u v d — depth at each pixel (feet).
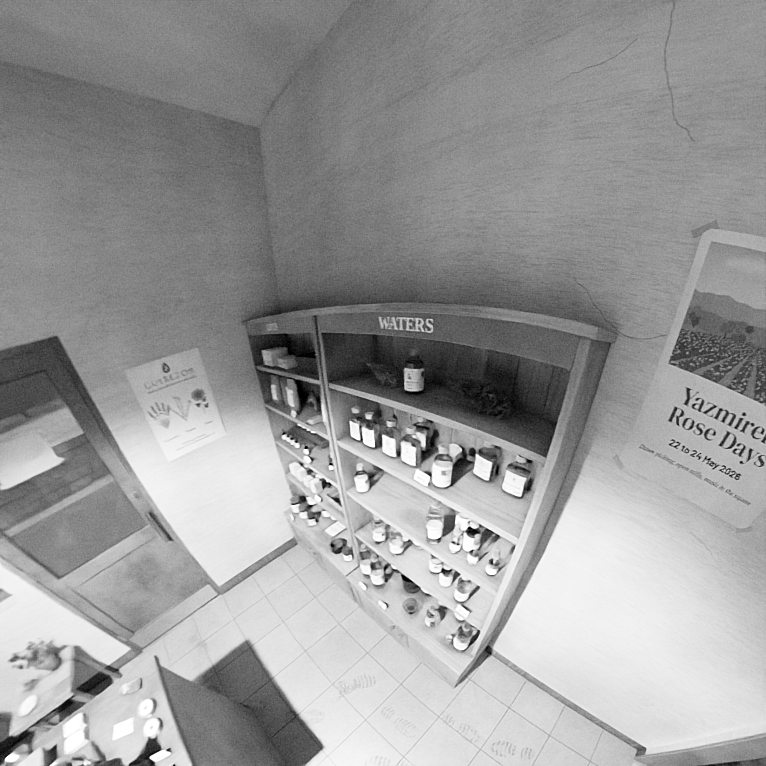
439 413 2.326
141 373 2.995
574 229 1.380
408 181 1.766
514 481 2.768
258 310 4.055
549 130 0.995
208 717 2.812
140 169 1.517
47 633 2.786
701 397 1.473
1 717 2.010
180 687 2.689
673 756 3.130
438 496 2.859
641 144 0.799
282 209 2.840
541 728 4.646
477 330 1.625
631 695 3.503
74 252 1.532
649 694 3.222
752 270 0.849
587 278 1.560
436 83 1.049
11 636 2.250
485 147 1.270
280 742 4.106
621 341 1.682
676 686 2.803
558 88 0.791
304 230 2.876
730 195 0.711
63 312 1.762
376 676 5.415
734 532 1.695
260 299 3.955
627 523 2.444
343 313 2.288
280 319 3.060
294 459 6.371
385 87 1.199
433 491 2.881
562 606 3.653
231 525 5.920
